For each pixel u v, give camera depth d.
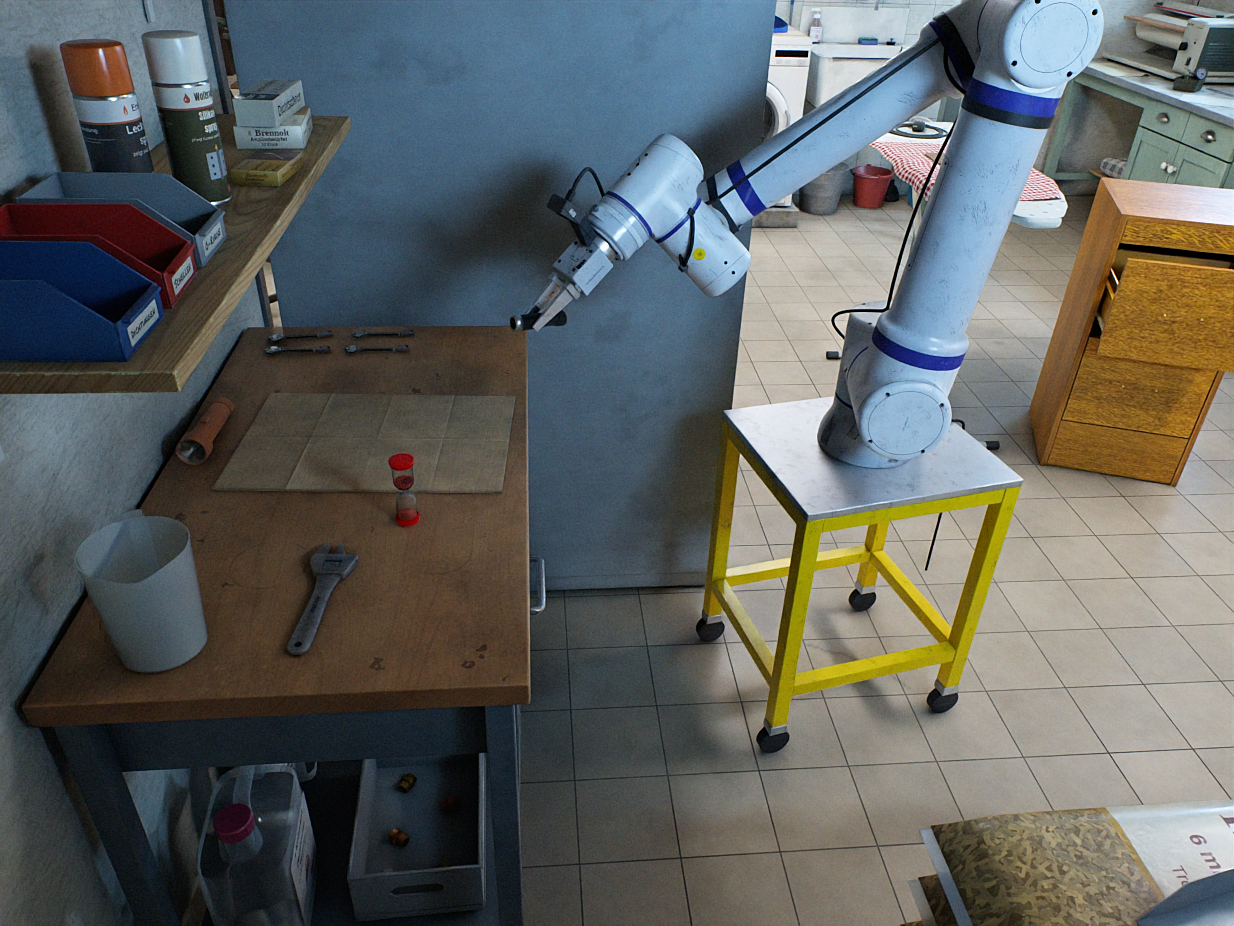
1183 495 3.018
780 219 5.140
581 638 2.363
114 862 1.190
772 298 4.307
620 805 1.946
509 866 1.270
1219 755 2.116
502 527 1.317
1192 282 2.602
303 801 1.468
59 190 1.054
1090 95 5.571
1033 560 2.701
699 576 2.524
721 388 2.214
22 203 0.972
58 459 1.132
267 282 4.261
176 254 0.999
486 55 1.776
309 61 1.754
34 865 1.062
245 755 1.158
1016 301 4.373
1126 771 2.068
